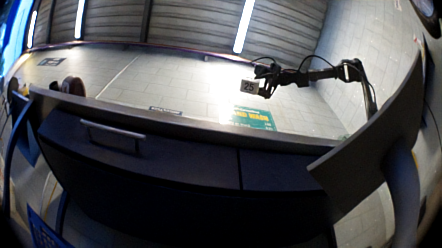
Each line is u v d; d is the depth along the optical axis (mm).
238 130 441
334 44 2338
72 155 322
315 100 2423
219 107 1737
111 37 2740
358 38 1739
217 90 1999
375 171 310
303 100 2309
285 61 3110
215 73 2365
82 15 2286
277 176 389
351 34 1886
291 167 419
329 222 542
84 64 1933
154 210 397
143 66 2146
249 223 436
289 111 1969
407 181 155
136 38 2804
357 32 1740
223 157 409
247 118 1682
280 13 2631
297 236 588
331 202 412
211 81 2149
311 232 587
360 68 553
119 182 333
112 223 532
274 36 2866
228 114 1671
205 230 466
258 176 381
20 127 252
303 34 2810
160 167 348
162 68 2191
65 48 2370
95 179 339
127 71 1965
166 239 560
